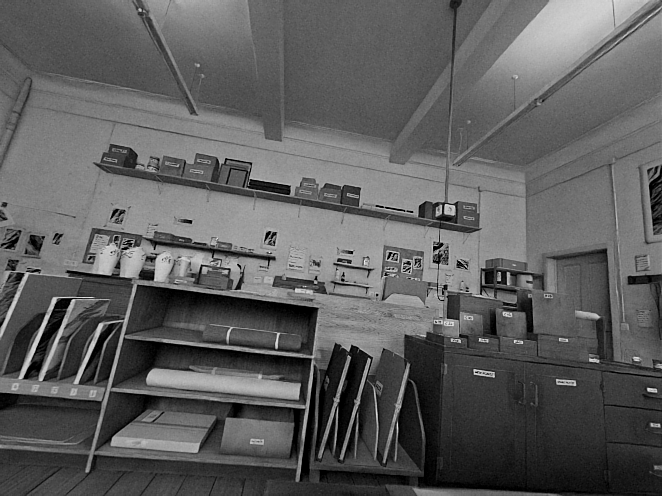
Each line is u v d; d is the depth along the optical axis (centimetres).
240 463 143.9
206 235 470.7
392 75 378.1
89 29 368.7
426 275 509.0
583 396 166.7
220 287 227.4
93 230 447.7
